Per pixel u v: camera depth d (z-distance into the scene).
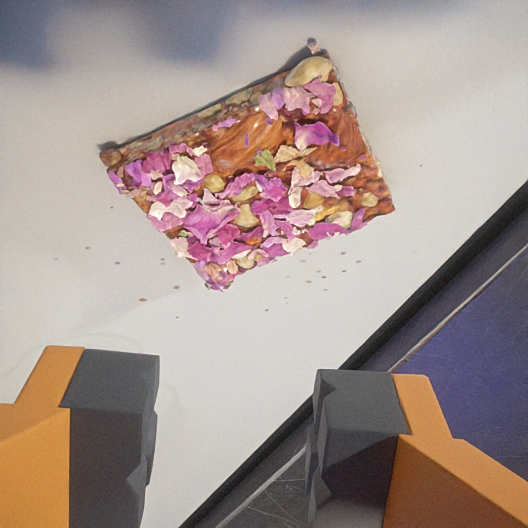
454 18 0.176
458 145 0.212
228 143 0.182
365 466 0.092
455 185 0.226
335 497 0.093
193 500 0.399
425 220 0.238
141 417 0.090
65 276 0.227
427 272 0.262
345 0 0.167
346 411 0.094
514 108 0.204
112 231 0.214
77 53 0.165
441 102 0.197
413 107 0.197
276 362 0.294
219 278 0.220
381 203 0.214
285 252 0.223
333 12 0.169
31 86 0.170
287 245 0.220
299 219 0.212
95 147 0.188
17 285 0.226
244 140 0.181
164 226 0.203
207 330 0.266
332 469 0.092
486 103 0.201
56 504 0.091
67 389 0.092
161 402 0.303
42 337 0.250
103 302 0.241
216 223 0.204
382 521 0.095
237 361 0.288
